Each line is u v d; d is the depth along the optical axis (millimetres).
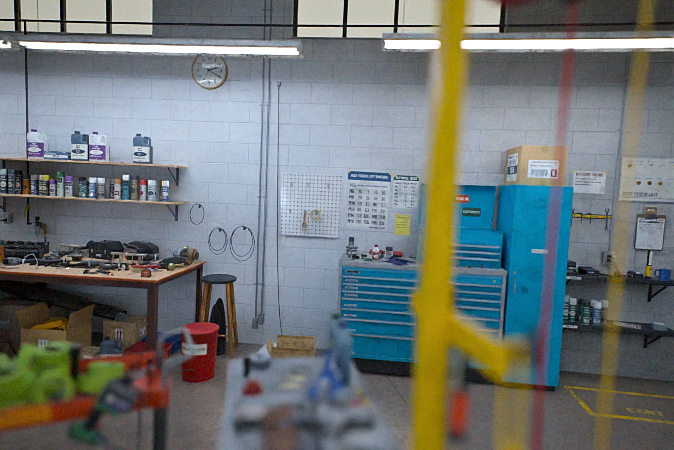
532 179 3849
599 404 3728
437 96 1060
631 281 4003
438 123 1053
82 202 4833
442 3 1052
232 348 4300
